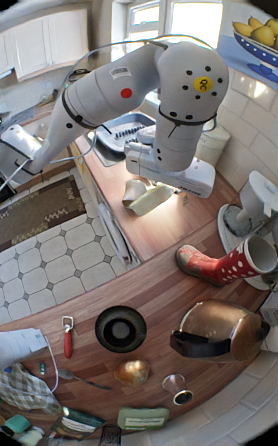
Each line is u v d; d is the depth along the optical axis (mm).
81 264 1351
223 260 349
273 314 318
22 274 1246
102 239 1481
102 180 641
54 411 173
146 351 345
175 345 242
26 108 1268
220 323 229
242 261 265
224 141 494
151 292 436
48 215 1580
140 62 107
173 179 307
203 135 499
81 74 1114
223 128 503
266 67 175
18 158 197
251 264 241
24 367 257
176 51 66
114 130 841
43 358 299
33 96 1193
